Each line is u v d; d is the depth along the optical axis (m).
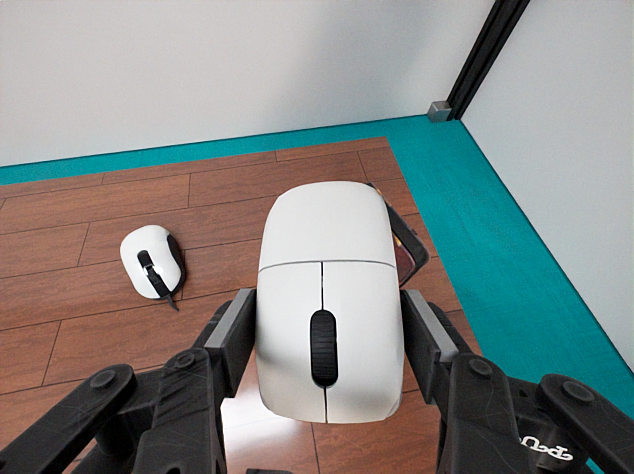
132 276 0.301
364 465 0.240
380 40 0.356
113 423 0.060
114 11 0.283
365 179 0.406
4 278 0.331
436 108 0.451
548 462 0.058
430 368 0.074
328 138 0.454
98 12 0.281
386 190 0.395
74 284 0.326
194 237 0.358
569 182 0.308
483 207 0.381
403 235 0.186
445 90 0.446
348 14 0.323
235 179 0.408
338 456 0.243
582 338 0.293
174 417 0.053
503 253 0.345
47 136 0.395
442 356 0.071
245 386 0.271
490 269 0.334
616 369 0.278
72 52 0.308
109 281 0.328
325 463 0.241
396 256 0.195
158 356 0.286
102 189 0.400
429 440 0.248
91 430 0.053
